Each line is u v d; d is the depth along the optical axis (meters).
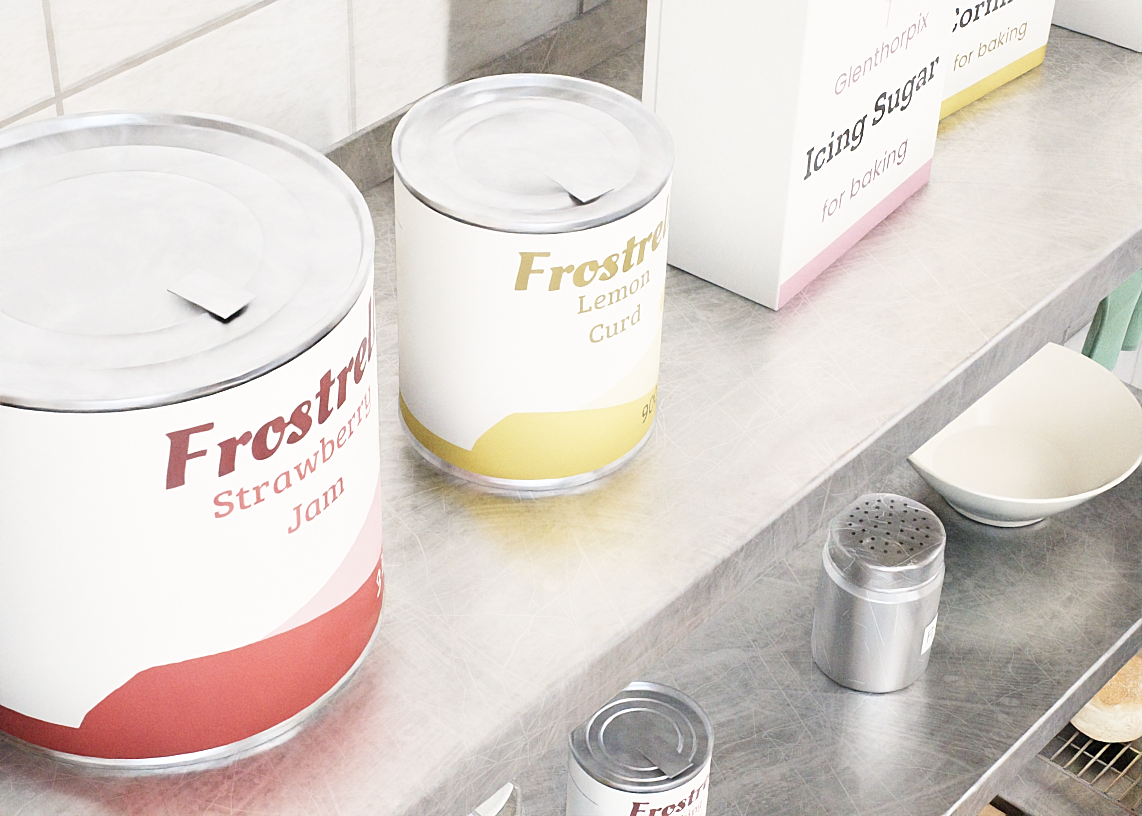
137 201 0.707
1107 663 1.246
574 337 0.789
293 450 0.666
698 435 0.859
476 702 0.744
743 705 1.203
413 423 0.842
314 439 0.672
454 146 0.798
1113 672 1.263
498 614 0.778
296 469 0.671
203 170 0.723
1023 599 1.275
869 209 0.961
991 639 1.248
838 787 1.159
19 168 0.719
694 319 0.918
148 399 0.624
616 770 1.042
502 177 0.784
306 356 0.651
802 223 0.909
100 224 0.697
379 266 0.941
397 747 0.727
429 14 0.972
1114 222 0.984
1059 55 1.100
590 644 0.767
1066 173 1.015
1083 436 1.349
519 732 0.744
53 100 0.827
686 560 0.802
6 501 0.650
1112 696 1.767
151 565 0.663
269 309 0.664
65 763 0.718
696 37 0.876
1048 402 1.368
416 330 0.810
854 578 1.170
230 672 0.701
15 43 0.801
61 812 0.702
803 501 0.837
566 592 0.787
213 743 0.716
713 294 0.932
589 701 0.774
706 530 0.816
